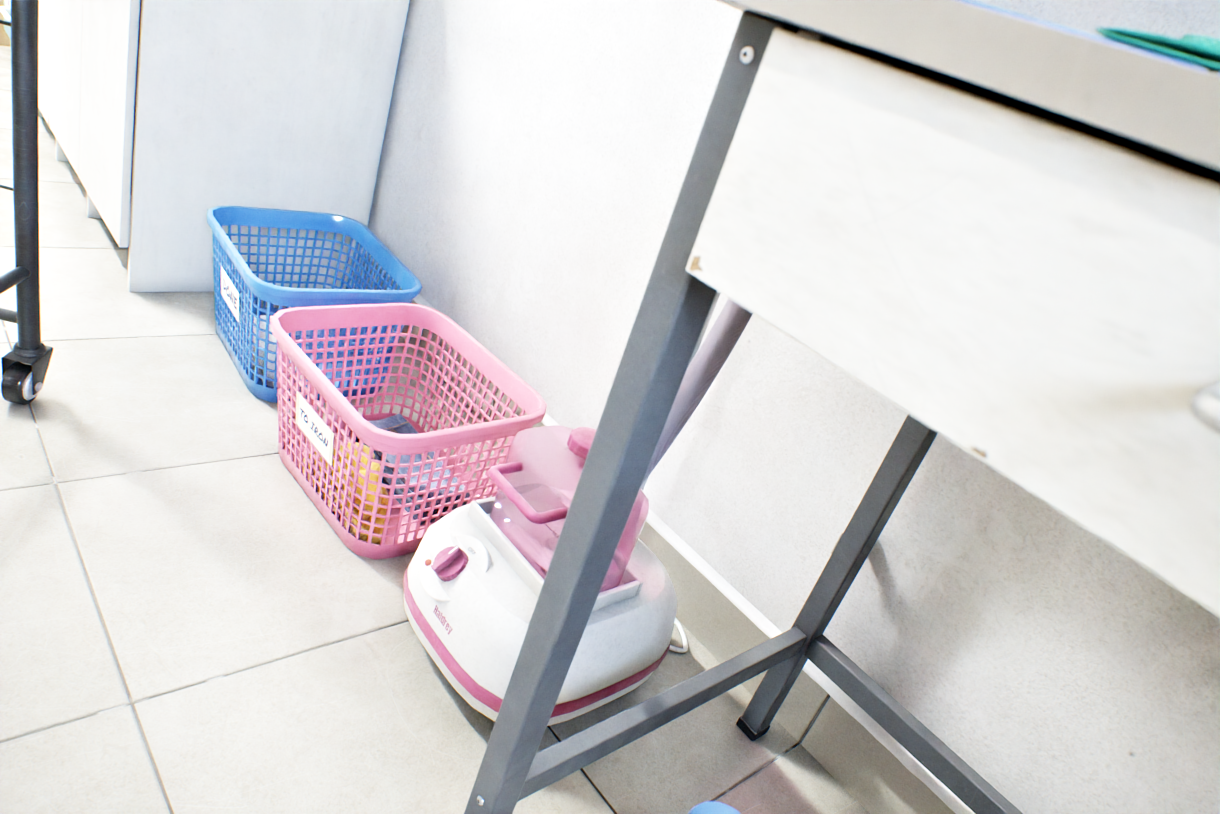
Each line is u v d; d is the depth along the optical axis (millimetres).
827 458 1009
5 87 2348
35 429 1126
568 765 715
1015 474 306
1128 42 282
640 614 953
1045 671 840
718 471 1141
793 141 362
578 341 1332
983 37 287
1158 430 269
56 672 822
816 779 1026
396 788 836
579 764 730
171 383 1327
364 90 1622
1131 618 774
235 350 1405
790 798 987
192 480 1142
